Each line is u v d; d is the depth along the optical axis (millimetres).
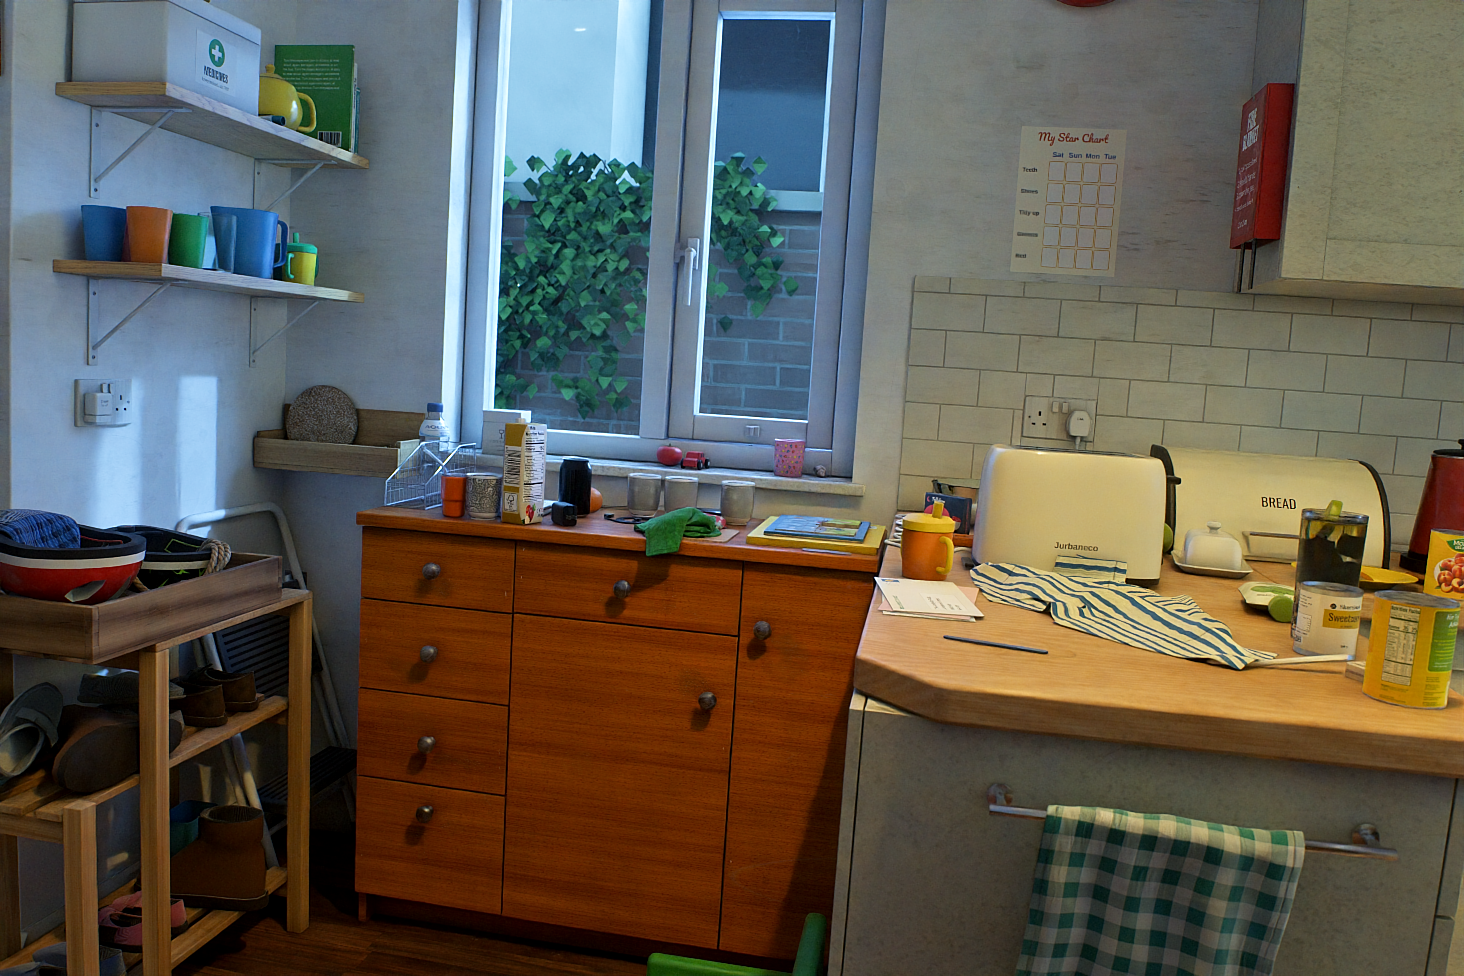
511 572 2183
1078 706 1050
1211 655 1215
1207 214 2288
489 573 2192
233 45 2058
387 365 2641
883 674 1135
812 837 2127
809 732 2108
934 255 2394
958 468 2423
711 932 2182
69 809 1625
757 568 2096
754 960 2236
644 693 2159
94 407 2024
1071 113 2316
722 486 2363
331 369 2667
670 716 2154
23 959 1877
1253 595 1521
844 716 2093
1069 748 1081
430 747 2218
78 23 1904
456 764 2244
